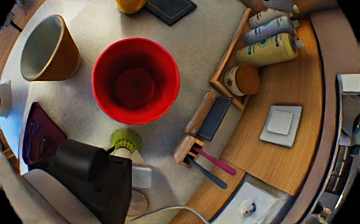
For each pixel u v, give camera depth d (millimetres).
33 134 136
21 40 162
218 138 293
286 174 129
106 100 152
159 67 190
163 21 241
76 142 66
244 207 159
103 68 145
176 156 233
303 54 183
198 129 249
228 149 286
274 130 188
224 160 276
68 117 192
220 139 295
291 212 71
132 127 235
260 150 207
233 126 307
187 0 250
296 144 140
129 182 91
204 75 276
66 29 103
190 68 266
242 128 285
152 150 247
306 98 153
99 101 131
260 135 227
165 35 247
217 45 286
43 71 90
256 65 255
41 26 80
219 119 214
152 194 249
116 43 133
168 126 256
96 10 193
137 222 236
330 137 73
